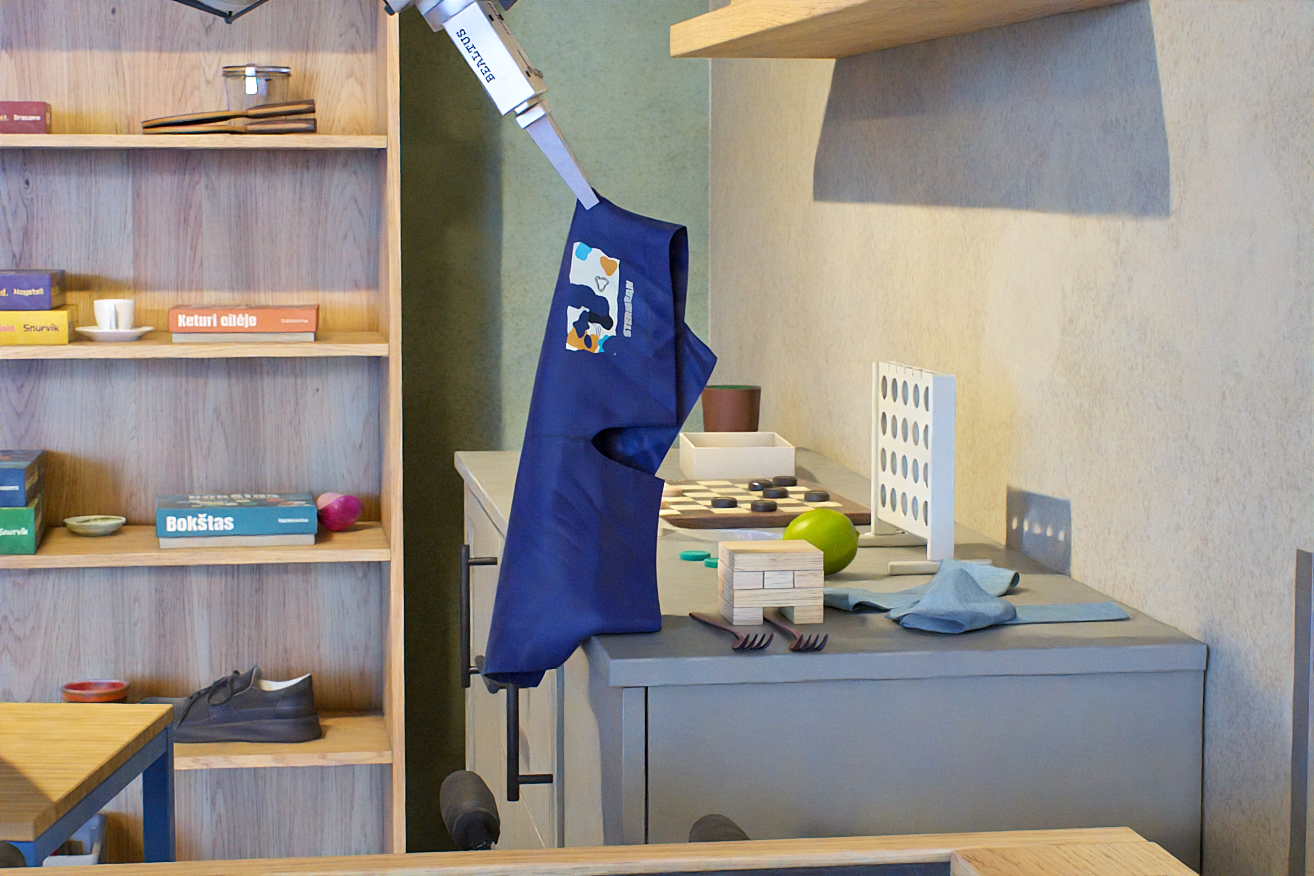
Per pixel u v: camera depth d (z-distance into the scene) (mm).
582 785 2433
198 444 4372
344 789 4461
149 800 2454
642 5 4440
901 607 2279
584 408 2221
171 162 4324
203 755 4094
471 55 2158
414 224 4415
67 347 3996
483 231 4434
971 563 2473
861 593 2381
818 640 2170
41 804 2074
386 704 4306
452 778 1832
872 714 2130
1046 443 2606
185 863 1432
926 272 3060
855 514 2881
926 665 2123
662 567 2574
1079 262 2495
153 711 2435
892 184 3217
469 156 4419
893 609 2268
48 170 4295
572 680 2499
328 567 4423
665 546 2720
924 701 2136
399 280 4057
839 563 2497
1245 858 2095
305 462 4401
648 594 2212
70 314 4095
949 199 2956
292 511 4126
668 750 2107
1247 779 2089
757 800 2122
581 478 2216
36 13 4270
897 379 2638
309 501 4188
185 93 4317
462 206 4425
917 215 3098
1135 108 2331
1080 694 2155
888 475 2674
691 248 4490
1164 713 2168
